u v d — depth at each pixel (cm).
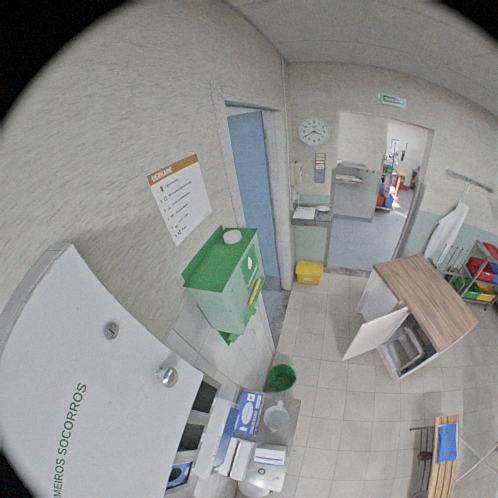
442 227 165.5
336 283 257.7
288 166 146.7
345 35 36.1
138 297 33.3
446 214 156.9
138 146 23.9
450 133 93.2
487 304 203.4
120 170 22.3
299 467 116.1
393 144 453.4
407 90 80.6
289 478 109.1
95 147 15.2
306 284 260.0
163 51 13.5
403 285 132.4
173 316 45.4
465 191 127.8
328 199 189.9
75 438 7.2
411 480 86.4
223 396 79.3
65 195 13.4
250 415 83.8
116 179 22.2
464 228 158.2
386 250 303.1
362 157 271.6
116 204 24.0
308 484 103.8
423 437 114.2
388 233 340.3
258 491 80.3
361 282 256.2
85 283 12.0
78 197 15.9
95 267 22.3
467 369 148.3
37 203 8.9
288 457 72.5
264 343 148.3
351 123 229.7
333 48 55.2
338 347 195.0
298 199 186.6
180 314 48.5
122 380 16.4
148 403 20.3
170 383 22.0
